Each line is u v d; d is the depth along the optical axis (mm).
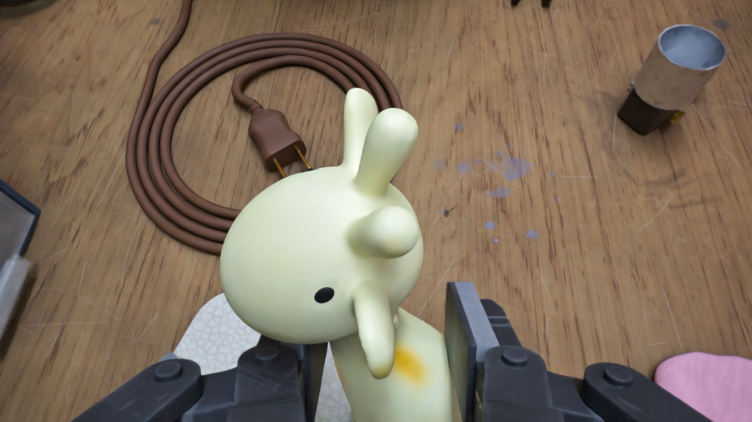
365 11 322
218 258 243
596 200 247
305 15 323
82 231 254
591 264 231
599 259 232
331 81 294
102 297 236
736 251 230
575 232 239
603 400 92
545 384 94
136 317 230
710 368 200
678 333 214
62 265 245
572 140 265
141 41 320
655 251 232
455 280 231
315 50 303
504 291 227
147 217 256
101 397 214
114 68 309
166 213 251
